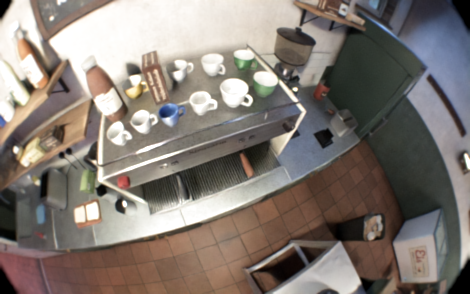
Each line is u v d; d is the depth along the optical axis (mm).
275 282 1202
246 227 1513
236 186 723
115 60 522
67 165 783
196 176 736
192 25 562
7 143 279
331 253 679
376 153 1984
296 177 865
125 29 437
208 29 608
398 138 1508
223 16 573
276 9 604
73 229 576
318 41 869
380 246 1276
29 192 574
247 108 531
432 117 865
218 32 639
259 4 562
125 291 977
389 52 581
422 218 982
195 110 479
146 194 671
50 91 274
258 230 1500
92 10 286
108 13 339
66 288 667
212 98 546
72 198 676
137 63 596
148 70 397
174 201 680
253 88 584
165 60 655
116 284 997
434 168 902
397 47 503
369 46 709
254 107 535
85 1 230
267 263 1318
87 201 691
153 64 393
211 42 674
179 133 469
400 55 510
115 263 1139
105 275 1020
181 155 459
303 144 977
